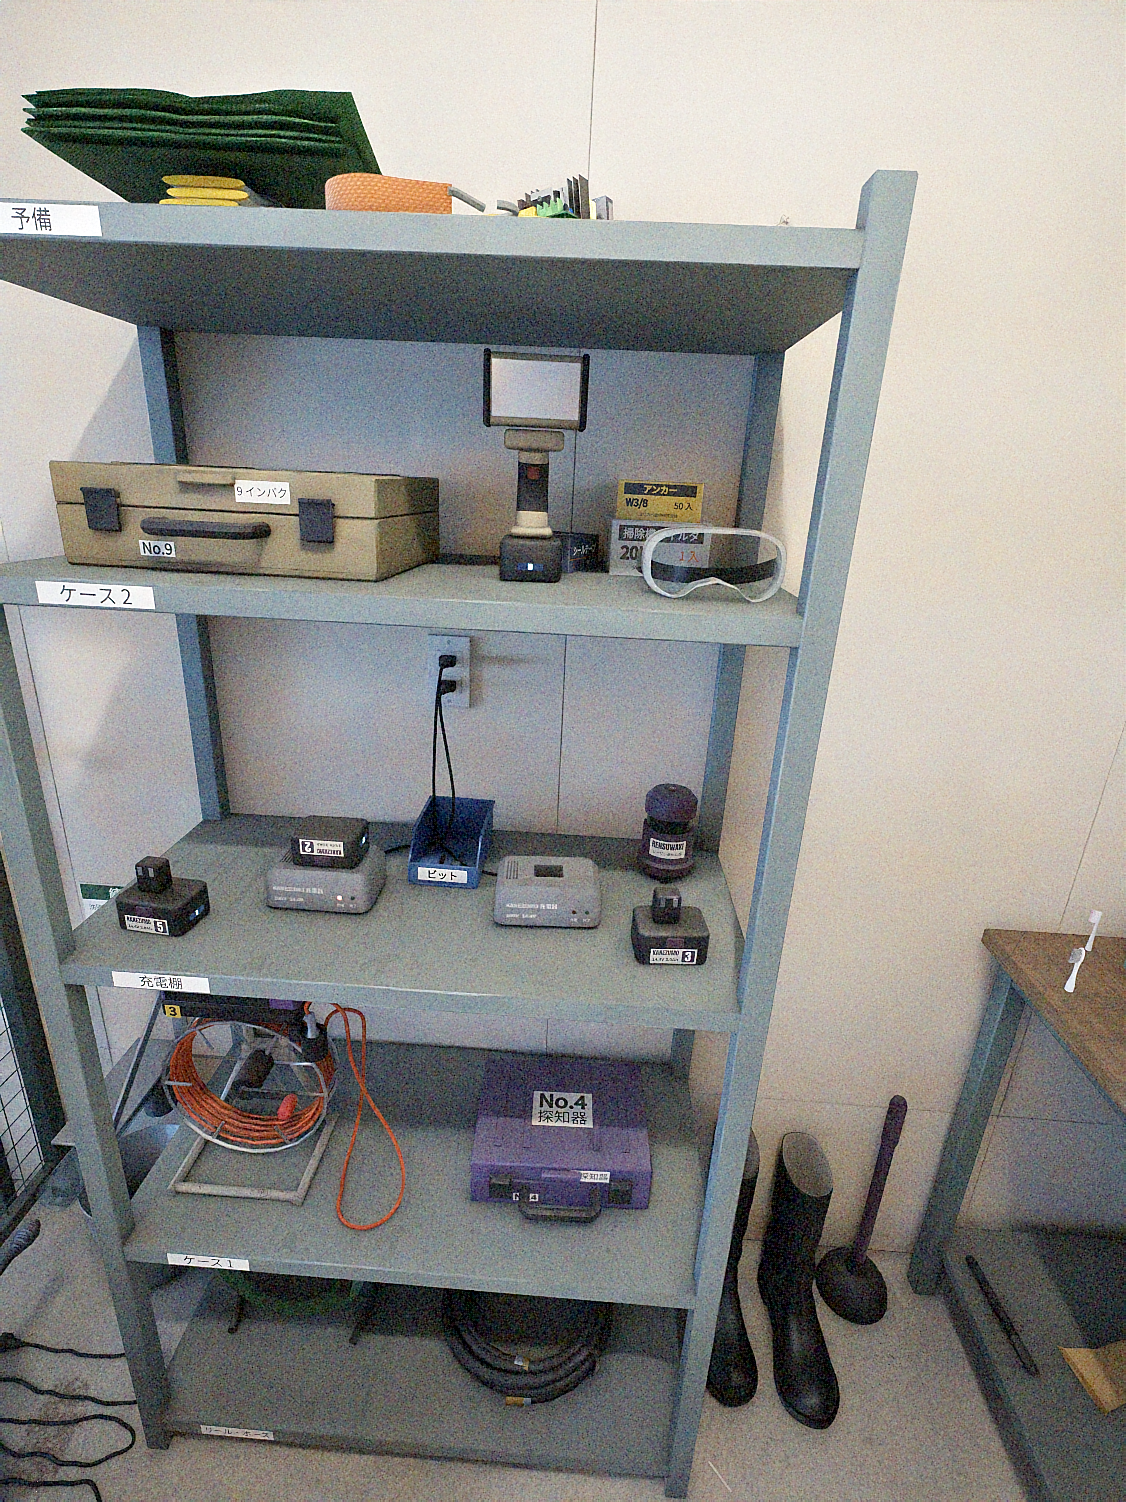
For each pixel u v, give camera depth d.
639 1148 1.164
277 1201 1.143
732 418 1.065
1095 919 1.219
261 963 0.919
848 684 1.188
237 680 1.240
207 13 0.937
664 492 0.956
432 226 0.617
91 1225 1.387
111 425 1.112
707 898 1.112
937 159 0.949
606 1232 1.120
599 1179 1.134
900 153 0.949
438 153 0.975
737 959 0.971
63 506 0.804
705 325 0.848
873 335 0.626
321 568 0.803
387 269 0.677
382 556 0.810
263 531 0.777
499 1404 1.243
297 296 0.801
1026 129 0.934
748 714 1.214
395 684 1.228
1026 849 1.269
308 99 0.692
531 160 0.972
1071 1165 1.501
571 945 0.984
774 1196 1.439
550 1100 1.246
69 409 1.108
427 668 1.216
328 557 0.798
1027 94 0.922
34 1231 1.155
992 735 1.204
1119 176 0.945
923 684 1.181
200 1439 1.245
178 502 0.792
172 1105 1.170
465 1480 1.210
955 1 0.895
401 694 1.233
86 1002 0.954
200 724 1.223
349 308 0.848
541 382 0.814
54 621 1.222
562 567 0.967
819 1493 1.214
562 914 1.006
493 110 0.956
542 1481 1.213
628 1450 1.192
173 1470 1.205
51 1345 1.366
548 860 1.073
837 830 1.276
